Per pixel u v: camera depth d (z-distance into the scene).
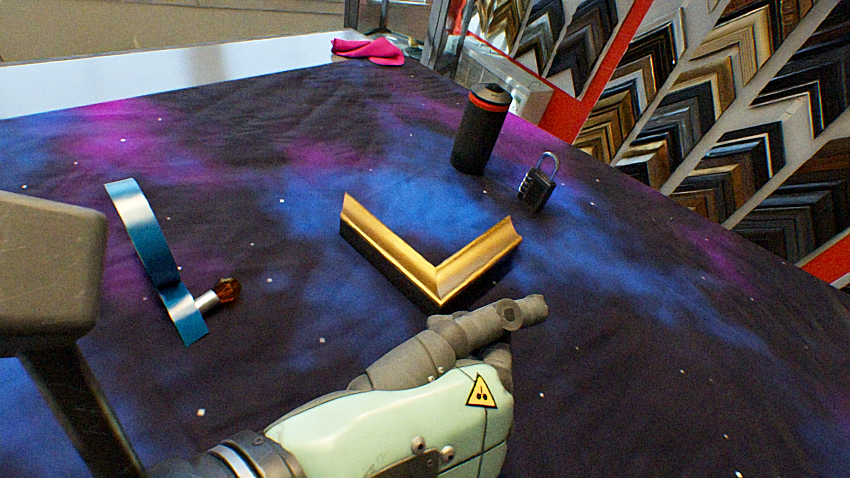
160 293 0.326
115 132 0.490
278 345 0.332
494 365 0.174
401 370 0.153
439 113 0.727
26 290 0.061
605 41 1.683
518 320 0.189
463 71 2.263
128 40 1.787
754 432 0.369
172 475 0.105
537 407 0.341
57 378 0.072
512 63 2.150
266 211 0.445
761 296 0.526
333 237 0.437
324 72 0.751
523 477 0.297
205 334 0.325
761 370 0.428
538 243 0.507
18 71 0.544
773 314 0.503
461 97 0.803
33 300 0.062
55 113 0.492
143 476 0.089
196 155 0.491
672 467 0.327
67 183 0.413
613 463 0.319
